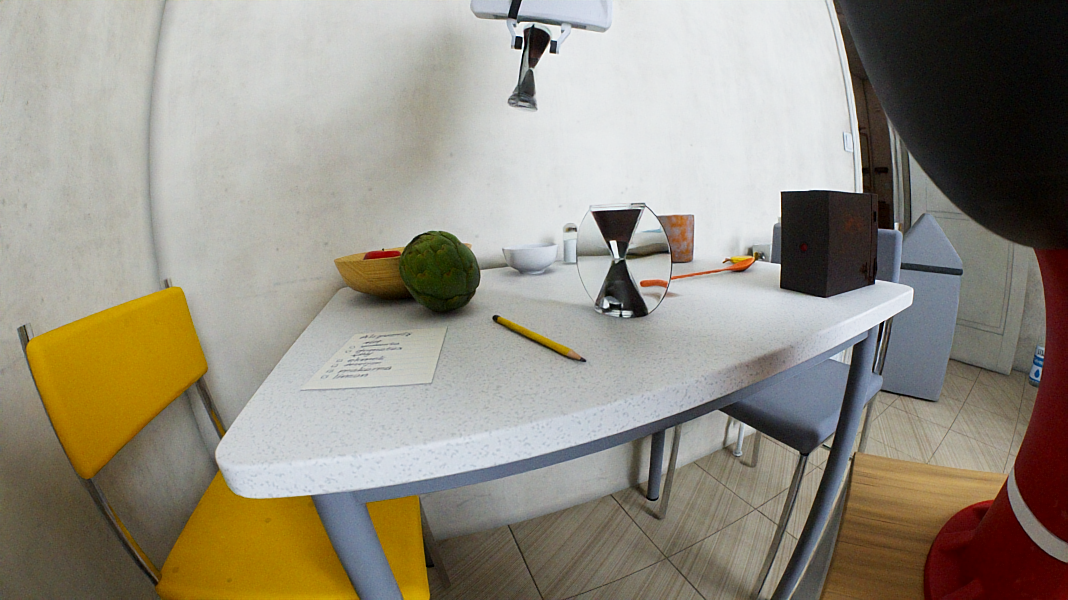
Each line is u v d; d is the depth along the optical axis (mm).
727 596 648
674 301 453
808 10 1118
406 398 250
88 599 172
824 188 1240
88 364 264
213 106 622
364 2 686
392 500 492
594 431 225
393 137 767
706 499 1006
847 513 226
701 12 952
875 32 64
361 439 199
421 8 729
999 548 73
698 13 949
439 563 746
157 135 583
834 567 180
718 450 1239
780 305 390
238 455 172
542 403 234
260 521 414
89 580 197
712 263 716
